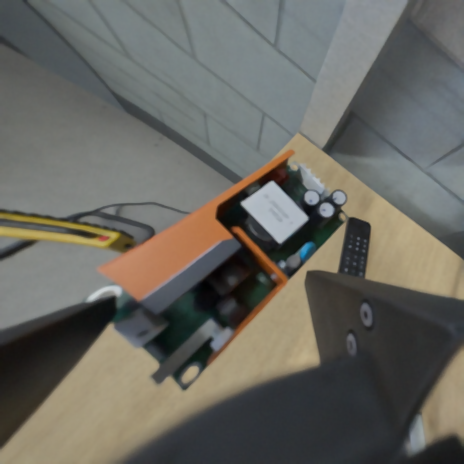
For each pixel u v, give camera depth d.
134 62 0.794
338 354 0.086
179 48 0.648
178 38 0.624
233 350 0.321
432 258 0.501
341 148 0.626
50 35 0.885
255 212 0.116
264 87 0.600
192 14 0.551
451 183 0.542
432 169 0.538
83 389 0.283
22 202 0.927
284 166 0.144
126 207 0.983
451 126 0.446
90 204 0.958
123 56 0.798
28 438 0.275
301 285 0.380
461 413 0.414
